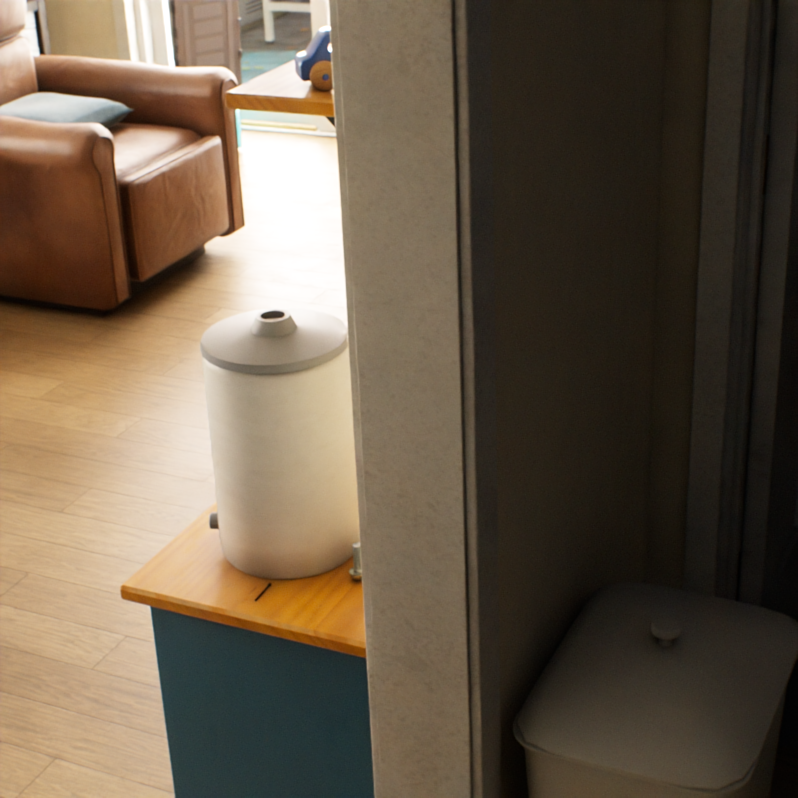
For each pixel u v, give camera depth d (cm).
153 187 455.8
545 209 175.8
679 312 227.6
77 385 420.3
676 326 228.7
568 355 192.3
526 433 181.7
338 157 155.0
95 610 316.0
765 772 201.3
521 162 166.1
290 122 652.1
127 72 499.3
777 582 270.0
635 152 206.2
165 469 372.2
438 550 169.4
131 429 393.4
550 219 177.9
